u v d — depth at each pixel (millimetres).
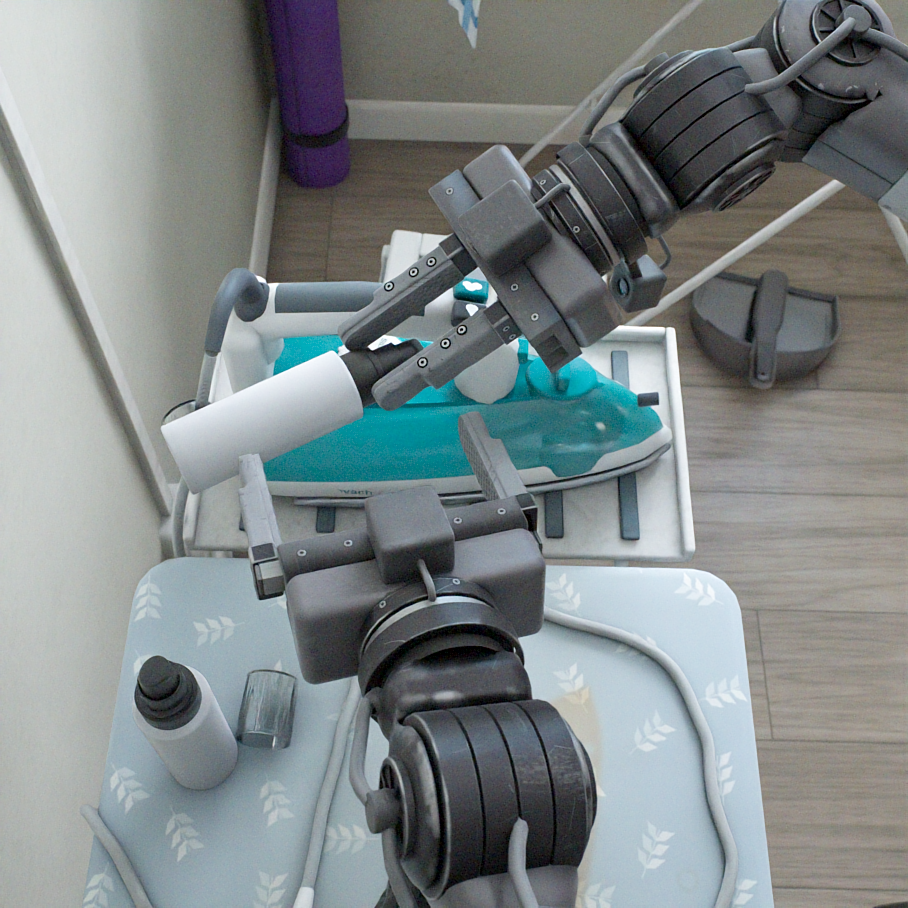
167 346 1367
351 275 2017
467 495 790
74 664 1048
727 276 2032
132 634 728
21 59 884
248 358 700
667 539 790
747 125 583
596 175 591
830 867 1553
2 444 864
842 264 2055
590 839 673
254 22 1910
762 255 2061
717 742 702
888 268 2053
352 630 502
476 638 479
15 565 896
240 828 671
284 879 658
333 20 1828
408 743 435
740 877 665
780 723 1647
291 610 500
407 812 422
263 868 661
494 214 591
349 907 651
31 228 913
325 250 2042
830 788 1604
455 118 2128
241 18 1792
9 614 887
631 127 609
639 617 740
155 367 1313
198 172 1512
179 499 749
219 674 715
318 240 2053
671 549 787
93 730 1112
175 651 722
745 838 675
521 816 420
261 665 719
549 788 425
